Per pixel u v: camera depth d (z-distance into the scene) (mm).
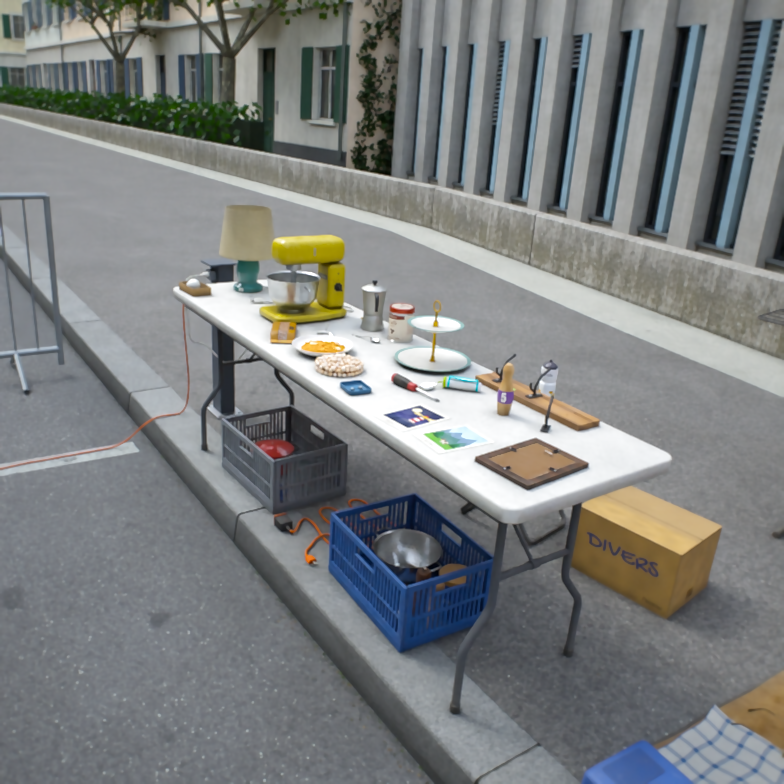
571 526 2058
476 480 1738
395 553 2653
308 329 2799
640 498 2741
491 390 2311
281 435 3435
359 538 2638
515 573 1970
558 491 1713
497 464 1794
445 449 1884
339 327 2851
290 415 3425
